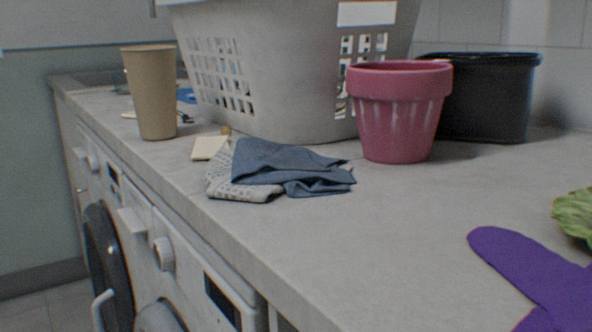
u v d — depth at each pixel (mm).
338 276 386
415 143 646
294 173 572
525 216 484
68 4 1975
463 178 599
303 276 388
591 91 781
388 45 772
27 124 2000
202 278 635
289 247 437
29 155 2030
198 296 667
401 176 614
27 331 1890
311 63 712
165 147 796
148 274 971
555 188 555
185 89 1416
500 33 901
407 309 340
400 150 649
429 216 492
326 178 575
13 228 2064
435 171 629
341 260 411
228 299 558
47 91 2009
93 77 2005
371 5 940
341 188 564
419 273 386
